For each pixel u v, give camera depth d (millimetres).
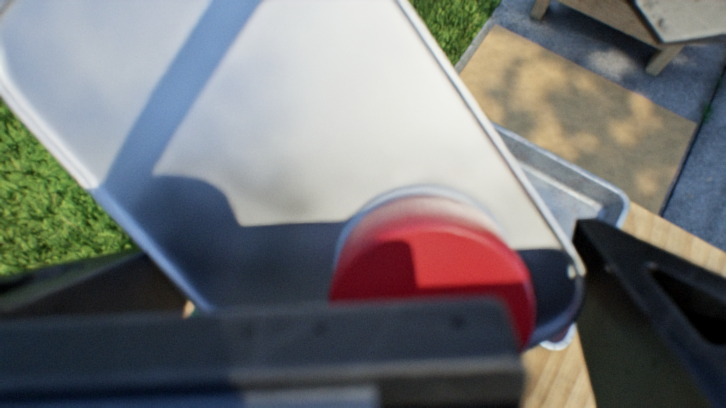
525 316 67
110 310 73
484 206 81
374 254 65
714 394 56
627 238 84
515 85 1419
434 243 64
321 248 86
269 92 78
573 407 461
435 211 67
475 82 1421
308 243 86
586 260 88
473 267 65
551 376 472
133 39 77
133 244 1205
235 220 85
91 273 69
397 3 73
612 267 78
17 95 80
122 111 80
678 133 1362
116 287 75
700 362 60
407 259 65
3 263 1153
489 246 64
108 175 84
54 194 1244
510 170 80
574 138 1351
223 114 80
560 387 468
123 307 77
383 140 79
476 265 65
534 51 1468
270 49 76
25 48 78
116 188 85
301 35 75
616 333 78
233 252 87
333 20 74
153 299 87
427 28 1504
